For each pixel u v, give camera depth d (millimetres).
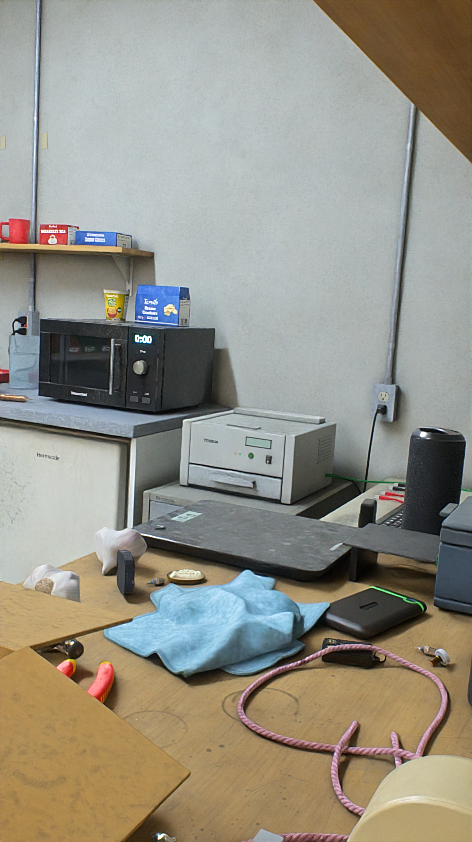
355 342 2520
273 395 2668
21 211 3066
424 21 395
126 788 381
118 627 846
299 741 641
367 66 2411
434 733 678
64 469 2391
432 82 497
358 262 2488
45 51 2936
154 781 392
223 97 2635
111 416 2343
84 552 2391
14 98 3024
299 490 2226
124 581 926
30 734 389
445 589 954
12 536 2515
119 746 405
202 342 2601
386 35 418
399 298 2442
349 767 620
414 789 394
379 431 2516
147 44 2742
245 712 693
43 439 2416
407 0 370
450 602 953
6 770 364
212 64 2640
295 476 2184
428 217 2377
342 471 2586
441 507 1124
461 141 658
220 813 554
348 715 699
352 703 721
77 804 361
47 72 2942
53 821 348
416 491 1135
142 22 2741
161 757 409
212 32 2628
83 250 2712
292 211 2568
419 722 695
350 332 2524
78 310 2994
